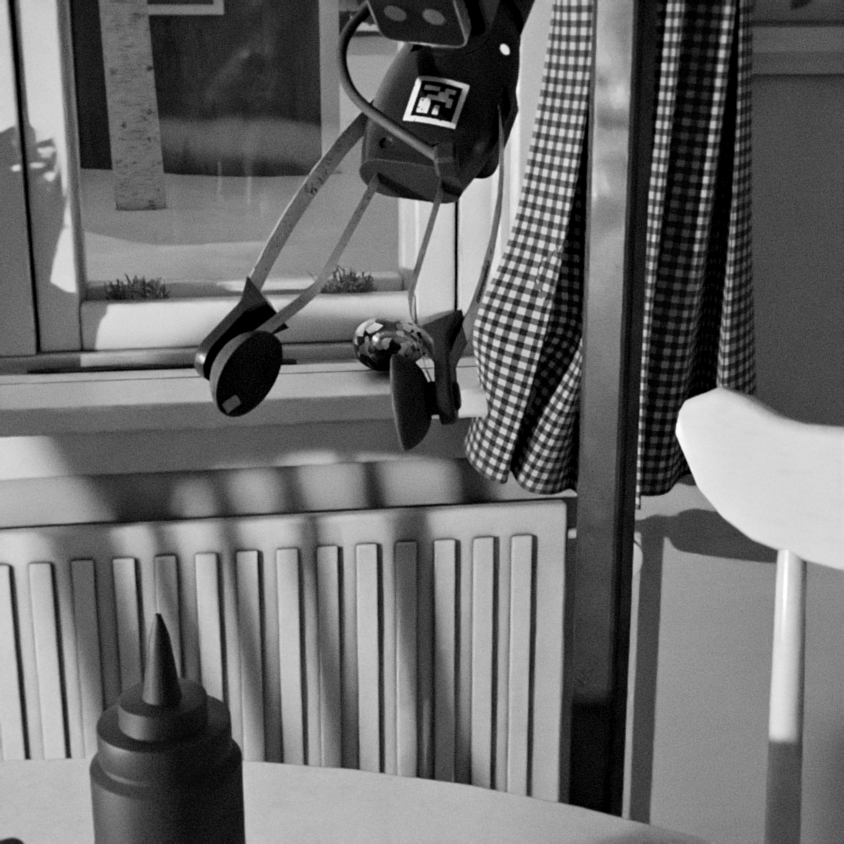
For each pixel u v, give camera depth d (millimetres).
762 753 1630
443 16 605
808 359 1504
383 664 1458
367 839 735
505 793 778
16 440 1378
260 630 1421
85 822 751
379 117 620
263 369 614
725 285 1365
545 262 1291
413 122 638
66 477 1412
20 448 1381
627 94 989
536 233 1304
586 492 1081
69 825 748
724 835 1653
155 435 1399
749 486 931
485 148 641
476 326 1323
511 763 1506
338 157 663
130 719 493
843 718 1635
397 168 637
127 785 490
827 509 908
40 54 1358
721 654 1586
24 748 1415
